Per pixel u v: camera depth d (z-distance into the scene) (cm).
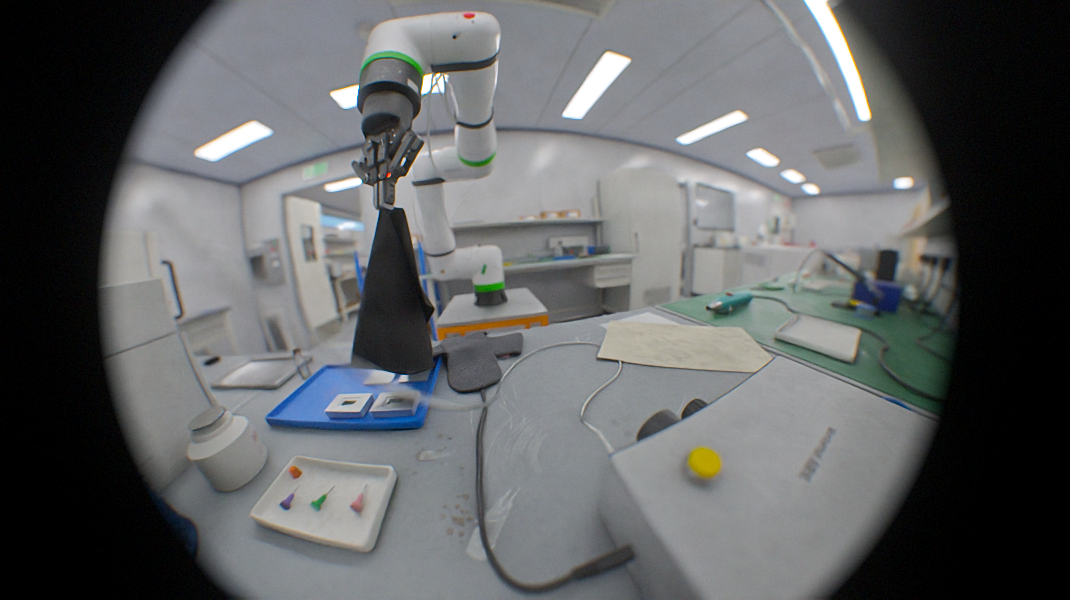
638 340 38.0
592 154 236.2
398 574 6.6
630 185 190.7
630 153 245.8
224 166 97.5
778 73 68.1
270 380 25.4
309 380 26.4
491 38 21.4
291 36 40.5
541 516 11.5
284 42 41.1
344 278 319.7
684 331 38.5
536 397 26.2
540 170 228.1
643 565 5.6
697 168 274.2
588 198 246.5
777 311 38.9
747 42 57.3
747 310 43.4
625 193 198.2
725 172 290.5
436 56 21.8
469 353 36.9
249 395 20.3
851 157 109.0
